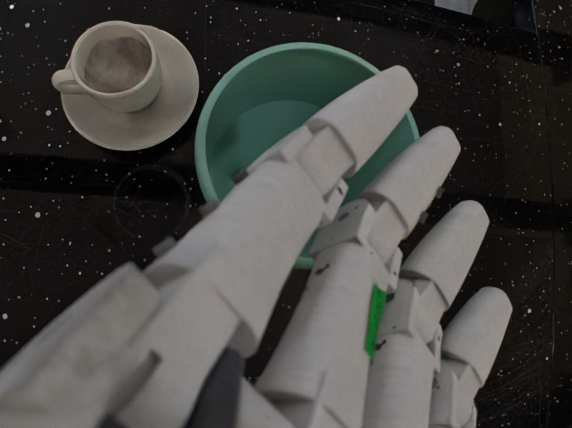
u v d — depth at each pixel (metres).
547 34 0.366
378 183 0.071
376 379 0.055
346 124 0.060
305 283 0.287
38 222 0.258
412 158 0.074
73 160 0.267
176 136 0.283
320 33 0.315
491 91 0.341
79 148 0.269
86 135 0.254
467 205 0.083
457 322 0.078
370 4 0.328
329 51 0.145
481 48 0.345
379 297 0.054
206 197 0.132
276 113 0.210
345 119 0.061
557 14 0.373
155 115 0.274
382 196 0.069
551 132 0.349
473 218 0.080
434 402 0.064
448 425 0.059
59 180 0.264
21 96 0.265
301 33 0.312
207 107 0.134
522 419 0.308
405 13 0.333
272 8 0.310
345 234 0.060
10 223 0.254
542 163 0.342
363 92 0.065
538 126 0.347
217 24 0.299
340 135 0.060
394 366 0.055
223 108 0.162
